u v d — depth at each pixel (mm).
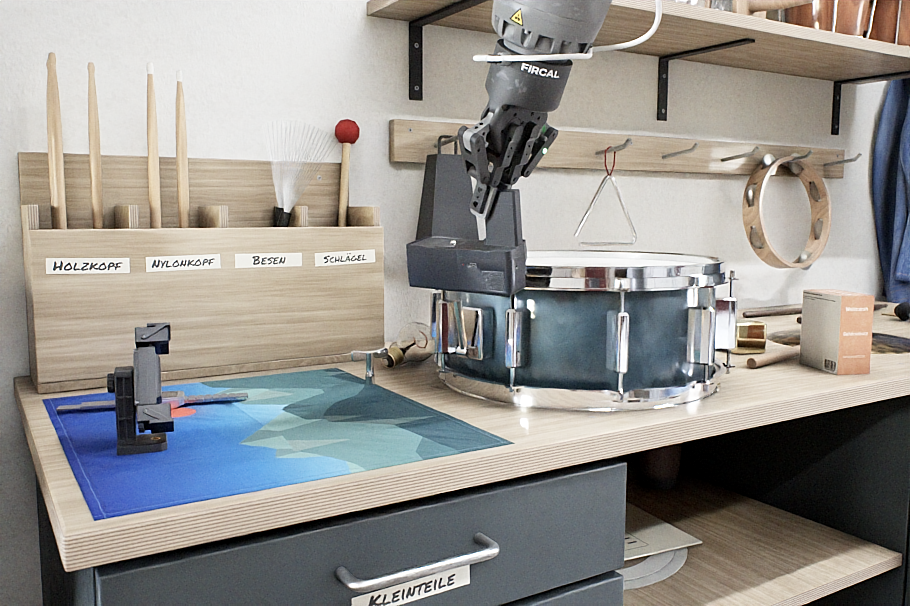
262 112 1232
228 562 630
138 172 1134
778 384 1049
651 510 1366
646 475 1470
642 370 915
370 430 823
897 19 1701
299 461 721
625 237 1648
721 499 1419
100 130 1116
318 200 1278
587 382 910
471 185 1347
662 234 1702
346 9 1287
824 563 1163
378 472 694
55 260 977
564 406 911
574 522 817
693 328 935
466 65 1413
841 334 1102
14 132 1062
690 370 950
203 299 1075
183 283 1059
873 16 1731
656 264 1090
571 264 1085
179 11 1156
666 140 1652
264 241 1111
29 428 837
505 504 769
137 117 1139
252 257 1104
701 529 1286
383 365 1170
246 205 1219
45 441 784
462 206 1339
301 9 1249
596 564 839
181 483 663
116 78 1120
